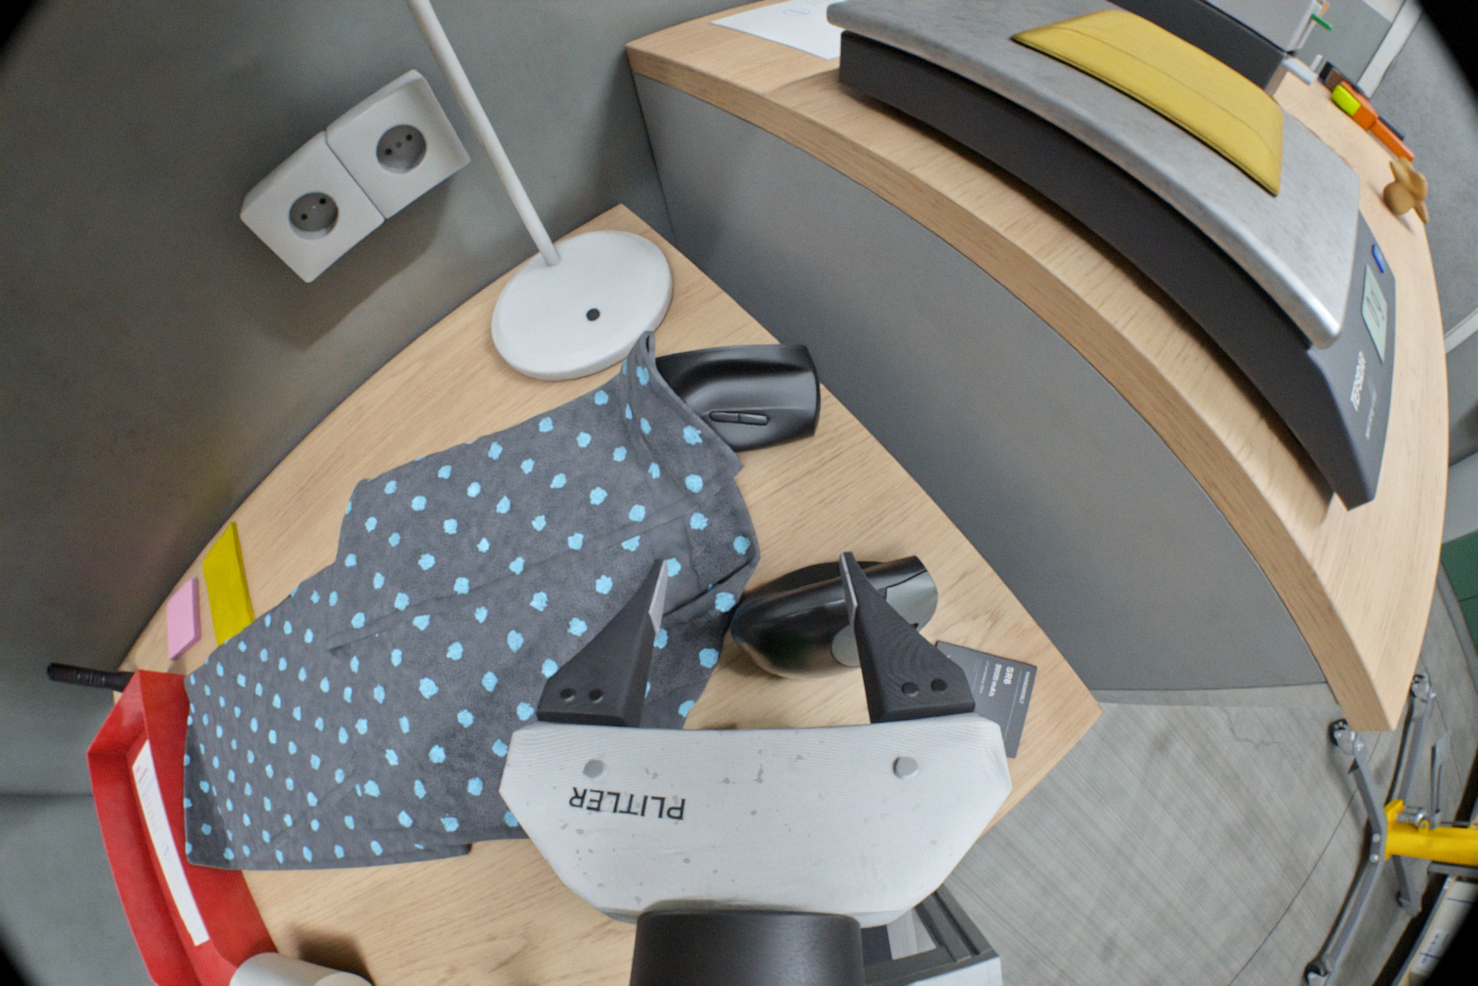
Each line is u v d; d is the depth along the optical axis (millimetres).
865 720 266
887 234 251
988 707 254
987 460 307
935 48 157
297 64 175
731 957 62
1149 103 126
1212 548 165
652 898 79
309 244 256
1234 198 106
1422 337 130
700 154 355
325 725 289
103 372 197
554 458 342
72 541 232
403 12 194
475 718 285
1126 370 168
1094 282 169
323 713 293
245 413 337
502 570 317
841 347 388
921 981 288
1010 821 790
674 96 318
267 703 300
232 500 381
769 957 62
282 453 398
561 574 315
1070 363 196
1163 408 159
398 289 373
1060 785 797
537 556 318
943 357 283
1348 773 546
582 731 114
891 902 74
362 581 306
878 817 89
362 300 355
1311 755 642
